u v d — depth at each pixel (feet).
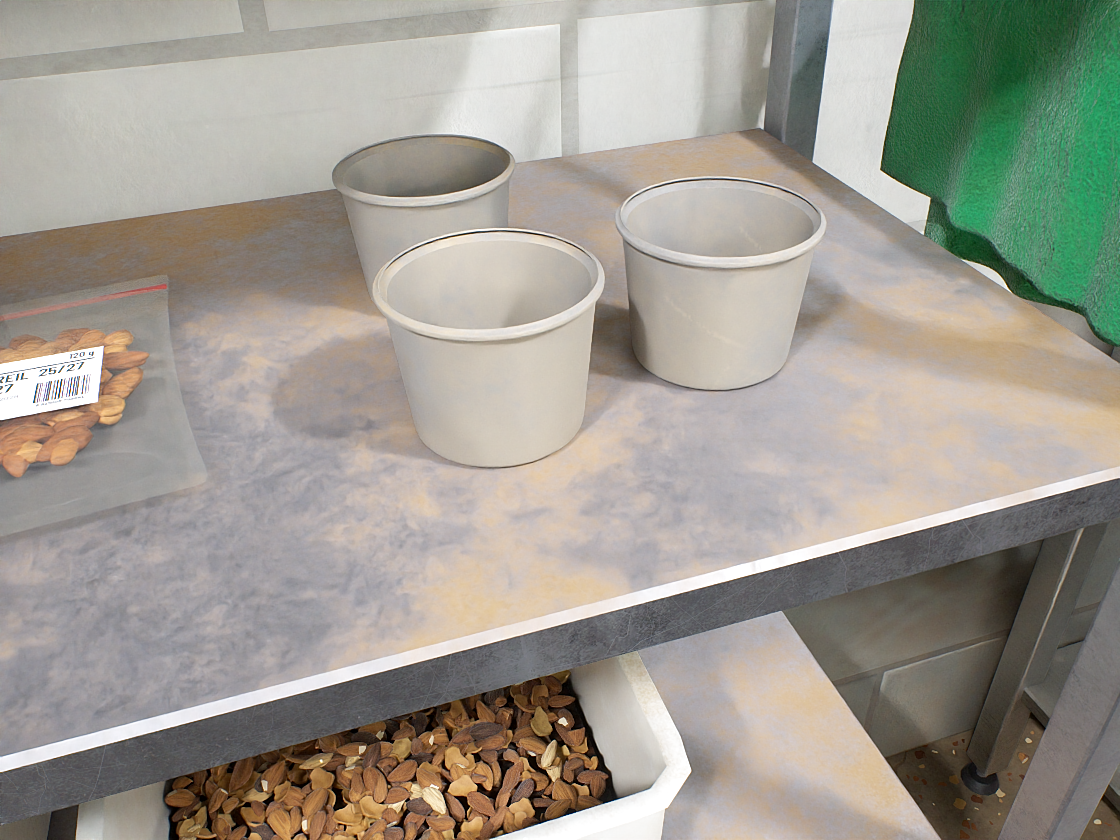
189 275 1.783
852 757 2.410
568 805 2.103
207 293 1.722
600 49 2.202
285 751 2.229
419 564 1.141
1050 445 1.293
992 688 4.058
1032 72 1.786
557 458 1.301
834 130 2.514
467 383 1.185
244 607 1.092
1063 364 1.454
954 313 1.589
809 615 3.678
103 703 0.988
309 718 1.029
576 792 2.162
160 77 1.949
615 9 2.165
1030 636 3.757
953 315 1.583
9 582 1.136
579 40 2.176
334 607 1.088
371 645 1.041
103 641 1.056
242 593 1.110
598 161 2.198
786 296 1.340
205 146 2.050
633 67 2.250
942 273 1.705
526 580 1.114
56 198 2.015
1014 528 1.240
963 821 4.231
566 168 2.168
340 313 1.648
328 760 2.172
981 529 1.219
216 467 1.306
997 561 3.873
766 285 1.303
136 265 1.824
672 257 1.280
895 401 1.387
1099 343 3.317
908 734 4.431
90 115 1.948
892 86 2.495
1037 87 1.782
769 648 2.703
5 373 1.402
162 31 1.908
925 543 1.199
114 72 1.921
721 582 1.117
